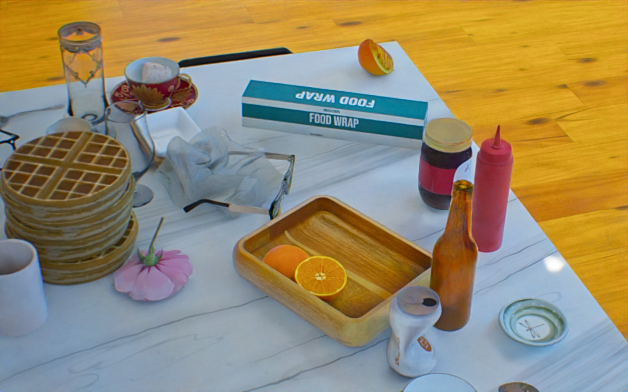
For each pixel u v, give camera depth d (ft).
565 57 12.967
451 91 12.057
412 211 5.406
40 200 4.430
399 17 13.477
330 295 4.636
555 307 4.784
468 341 4.663
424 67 12.461
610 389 4.491
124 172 4.642
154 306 4.671
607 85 12.484
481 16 13.695
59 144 4.779
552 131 11.537
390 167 5.710
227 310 4.693
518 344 4.673
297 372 4.423
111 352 4.416
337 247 5.041
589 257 9.795
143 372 4.341
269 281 4.674
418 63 12.529
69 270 4.666
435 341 4.646
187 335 4.542
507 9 13.932
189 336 4.538
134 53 12.200
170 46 12.400
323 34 12.935
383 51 6.439
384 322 4.563
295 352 4.517
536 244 5.268
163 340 4.503
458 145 5.190
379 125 5.805
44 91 6.058
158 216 5.197
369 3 13.740
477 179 4.973
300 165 5.656
